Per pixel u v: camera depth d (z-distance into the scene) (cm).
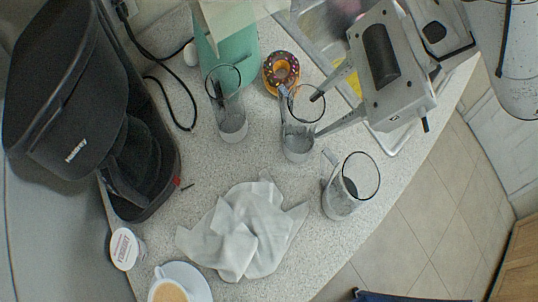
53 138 16.9
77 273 26.4
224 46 42.8
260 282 40.3
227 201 45.1
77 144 20.3
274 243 40.6
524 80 9.2
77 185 38.7
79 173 23.0
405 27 22.8
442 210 133.1
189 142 50.0
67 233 28.5
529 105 9.9
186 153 49.1
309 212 45.0
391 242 127.6
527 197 109.1
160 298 33.4
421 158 48.9
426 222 130.9
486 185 138.1
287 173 47.7
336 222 44.2
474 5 10.0
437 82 57.1
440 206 134.2
